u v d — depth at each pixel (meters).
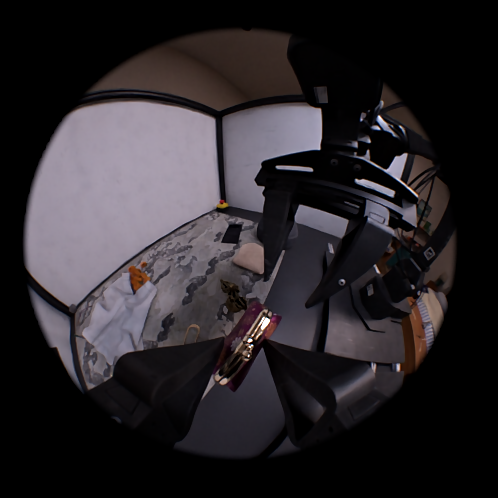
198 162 0.490
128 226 0.313
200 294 0.260
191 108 0.263
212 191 0.691
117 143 0.136
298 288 0.271
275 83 0.447
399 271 0.091
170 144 0.314
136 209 0.320
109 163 0.151
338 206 0.068
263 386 0.094
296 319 0.203
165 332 0.167
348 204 0.070
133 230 0.339
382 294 0.112
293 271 0.322
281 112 0.272
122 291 0.204
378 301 0.118
